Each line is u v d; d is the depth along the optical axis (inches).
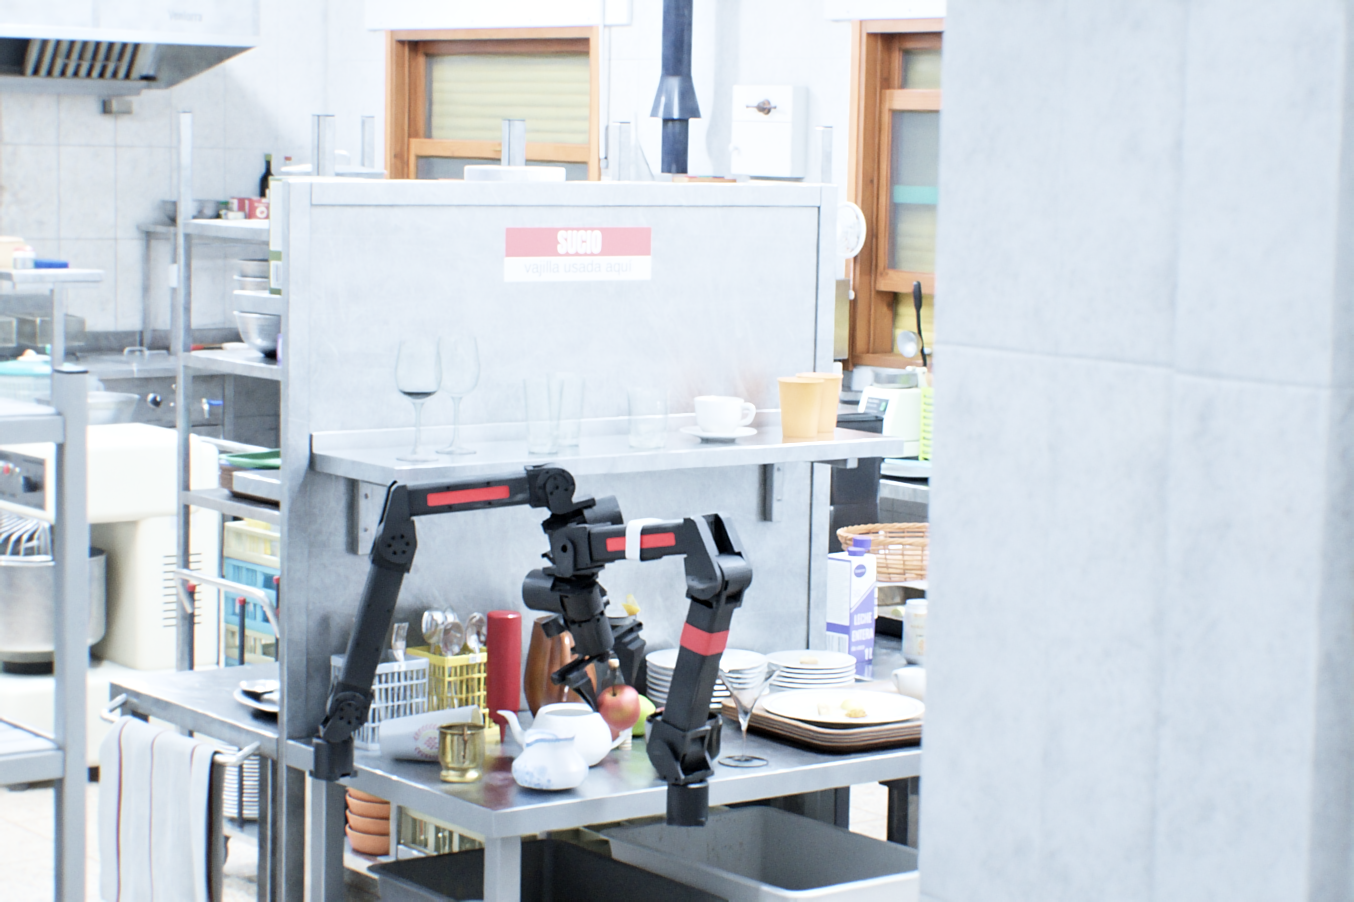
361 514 192.31
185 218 291.14
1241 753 71.07
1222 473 71.12
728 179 422.09
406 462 185.57
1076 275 76.33
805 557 216.04
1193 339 71.65
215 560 341.13
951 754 80.93
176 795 198.07
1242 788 71.10
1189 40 71.33
